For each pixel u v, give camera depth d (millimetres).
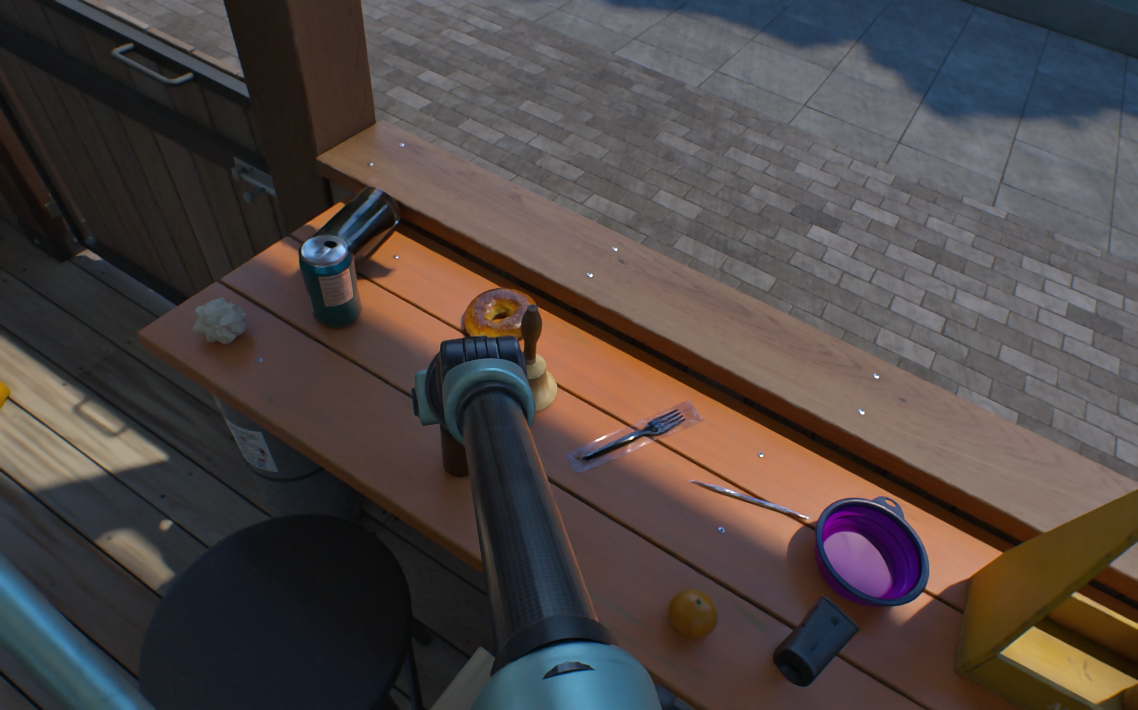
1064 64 4317
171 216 1757
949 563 821
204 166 1505
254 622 879
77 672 354
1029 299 2709
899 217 2973
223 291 957
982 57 4224
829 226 2859
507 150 2928
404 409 867
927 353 2433
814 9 4389
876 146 3346
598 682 166
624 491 829
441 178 1107
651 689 178
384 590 924
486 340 399
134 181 1742
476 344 394
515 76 3349
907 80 3877
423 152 1147
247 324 924
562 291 989
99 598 1558
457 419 344
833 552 808
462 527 773
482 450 287
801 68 3802
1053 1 4574
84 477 1740
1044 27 4697
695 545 795
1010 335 2555
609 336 994
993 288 2728
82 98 1605
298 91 1030
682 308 979
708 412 925
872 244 2815
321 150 1110
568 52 3583
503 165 2853
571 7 3949
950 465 855
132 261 2112
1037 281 2793
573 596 196
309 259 852
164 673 826
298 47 977
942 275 2741
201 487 1762
